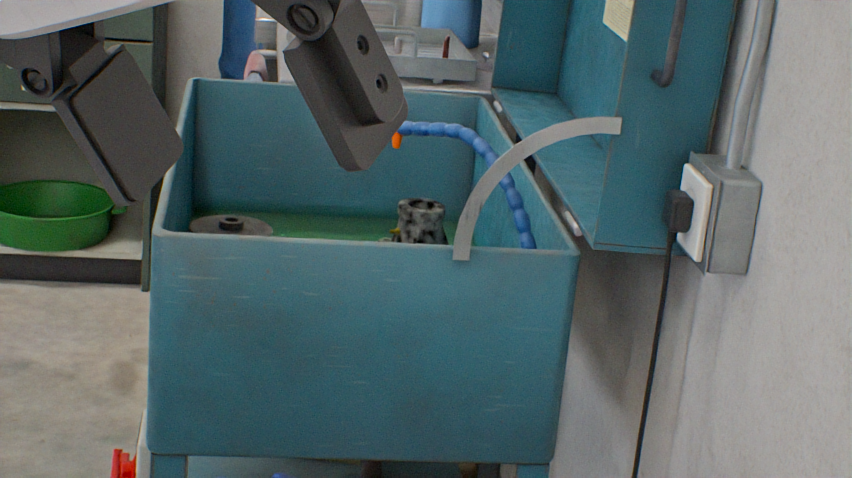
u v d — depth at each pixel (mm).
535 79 2276
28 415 2995
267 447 1601
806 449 1291
